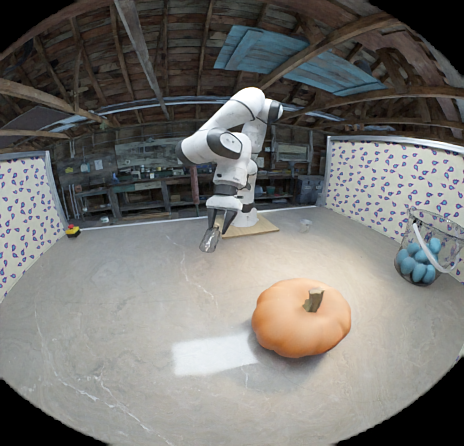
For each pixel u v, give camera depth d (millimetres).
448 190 268
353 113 2870
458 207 222
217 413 101
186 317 349
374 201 719
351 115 2971
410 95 551
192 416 90
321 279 450
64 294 355
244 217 819
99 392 96
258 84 1470
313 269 503
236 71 1938
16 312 193
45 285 366
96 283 438
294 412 81
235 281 481
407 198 506
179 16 654
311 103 2658
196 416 91
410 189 480
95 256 593
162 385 159
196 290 446
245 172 435
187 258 606
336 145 904
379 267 442
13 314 178
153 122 2949
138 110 2566
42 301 293
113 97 2013
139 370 186
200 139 358
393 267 419
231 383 174
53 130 1868
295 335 192
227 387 165
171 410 99
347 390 93
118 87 1815
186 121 3087
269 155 3901
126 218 2101
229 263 572
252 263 566
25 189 464
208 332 306
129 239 751
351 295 358
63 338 202
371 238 651
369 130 2815
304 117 3303
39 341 152
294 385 150
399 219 566
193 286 463
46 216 631
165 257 612
